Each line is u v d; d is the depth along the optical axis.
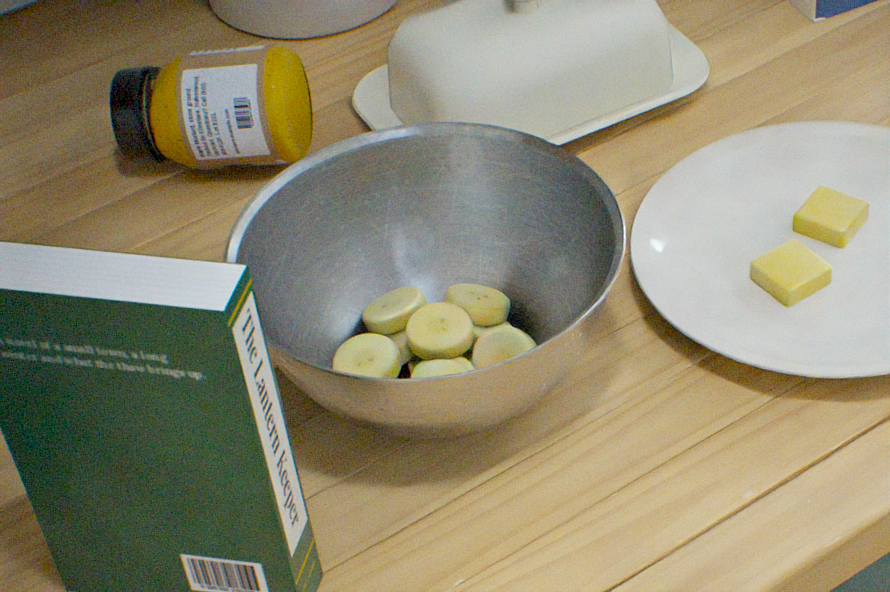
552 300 0.867
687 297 0.876
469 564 0.777
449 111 0.939
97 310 0.643
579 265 0.854
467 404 0.764
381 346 0.834
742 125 0.993
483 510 0.799
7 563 0.785
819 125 0.959
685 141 0.985
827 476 0.807
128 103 0.942
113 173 0.980
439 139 0.865
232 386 0.660
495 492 0.806
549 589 0.766
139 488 0.713
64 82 1.042
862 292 0.885
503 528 0.791
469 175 0.874
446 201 0.882
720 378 0.853
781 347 0.851
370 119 0.980
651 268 0.884
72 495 0.724
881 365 0.830
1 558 0.788
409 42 0.956
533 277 0.876
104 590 0.768
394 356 0.829
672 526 0.789
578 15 0.964
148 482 0.709
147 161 0.965
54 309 0.647
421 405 0.759
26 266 0.653
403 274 0.886
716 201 0.931
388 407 0.762
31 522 0.802
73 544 0.748
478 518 0.796
